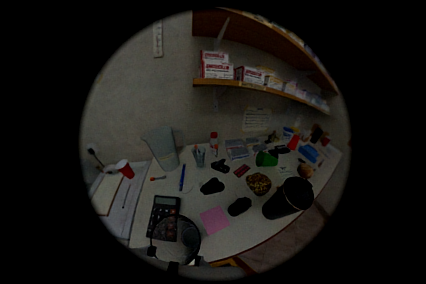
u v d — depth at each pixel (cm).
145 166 45.6
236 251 14.1
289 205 12.9
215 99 43.2
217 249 14.8
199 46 26.7
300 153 49.5
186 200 27.3
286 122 69.0
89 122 25.4
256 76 26.2
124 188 30.8
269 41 20.8
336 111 48.8
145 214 20.2
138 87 29.7
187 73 33.5
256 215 22.6
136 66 23.6
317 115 74.2
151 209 22.2
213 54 23.2
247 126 60.6
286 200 13.7
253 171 39.0
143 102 34.8
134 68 23.7
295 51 20.7
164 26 16.7
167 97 37.6
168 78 32.4
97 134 31.5
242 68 23.8
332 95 48.3
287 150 50.1
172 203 24.2
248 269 16.3
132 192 30.4
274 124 66.3
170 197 25.6
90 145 29.5
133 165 44.8
